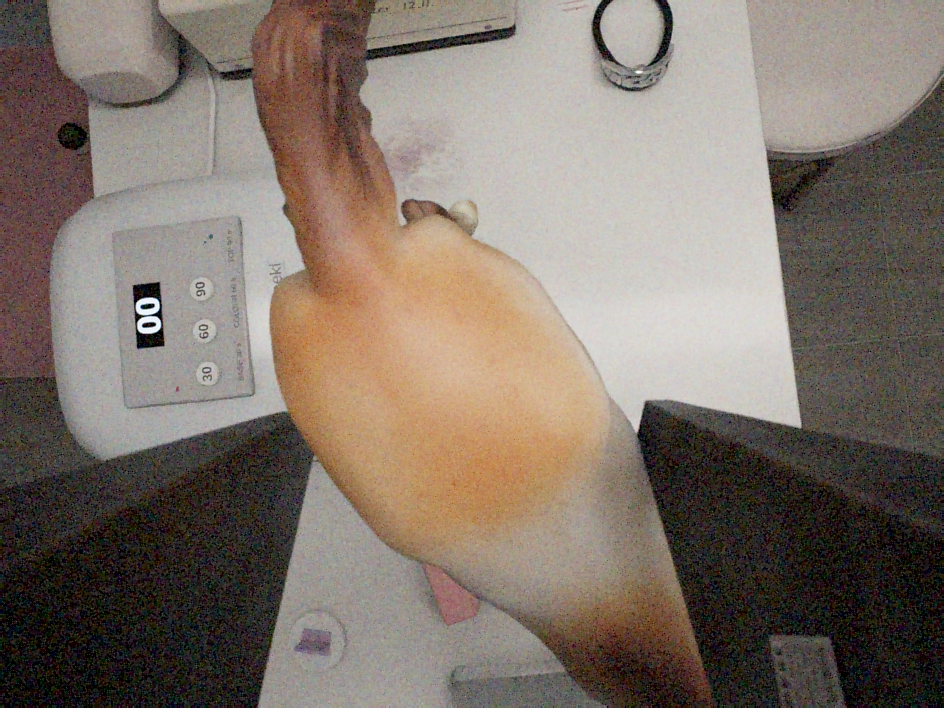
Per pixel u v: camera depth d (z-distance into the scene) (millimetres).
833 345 1171
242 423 110
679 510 106
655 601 125
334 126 96
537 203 472
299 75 97
